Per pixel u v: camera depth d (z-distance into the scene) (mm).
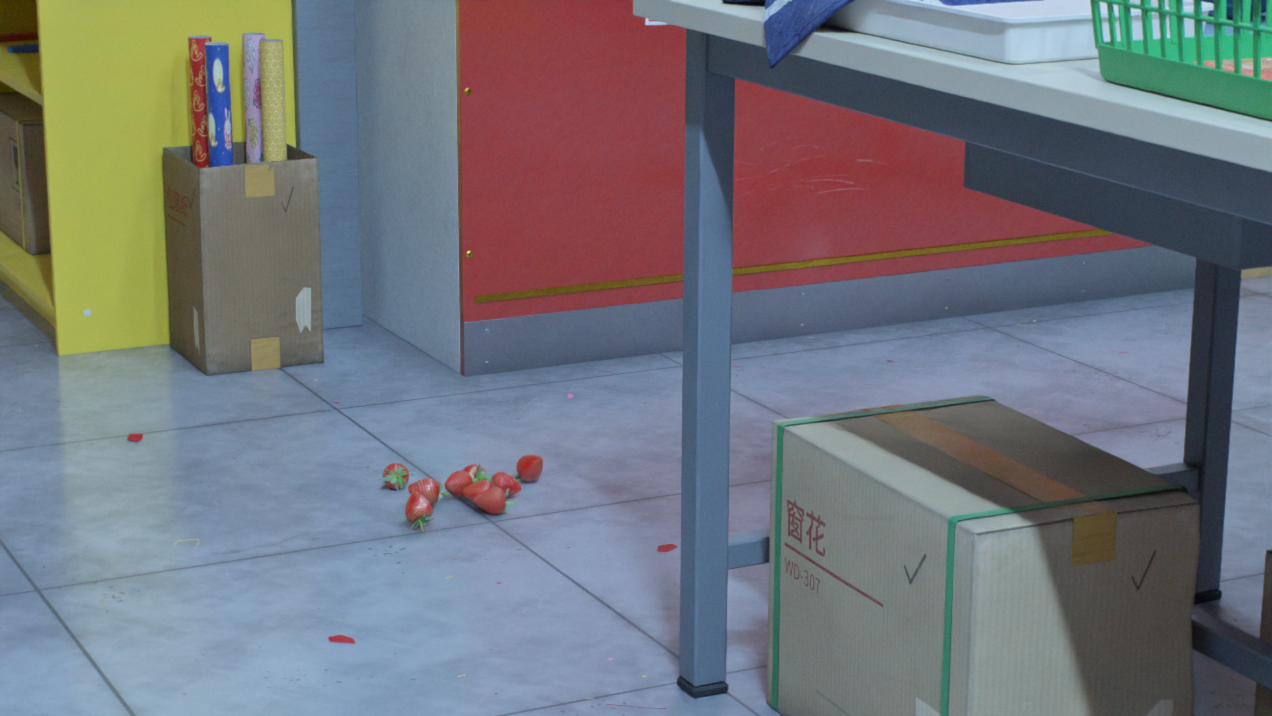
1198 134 1767
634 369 4025
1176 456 3571
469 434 3662
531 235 3972
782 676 2633
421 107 4016
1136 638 2353
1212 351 2904
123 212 4084
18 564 3101
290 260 3988
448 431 3676
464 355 3966
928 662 2346
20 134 4441
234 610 2946
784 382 3952
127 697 2688
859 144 4210
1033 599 2288
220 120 3921
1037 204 2490
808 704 2584
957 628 2290
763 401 3843
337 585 3031
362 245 4341
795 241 4198
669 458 3549
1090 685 2341
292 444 3608
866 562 2436
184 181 3959
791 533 2577
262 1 4107
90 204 4056
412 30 4014
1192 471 2939
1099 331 4284
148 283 4131
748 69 2440
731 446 3608
